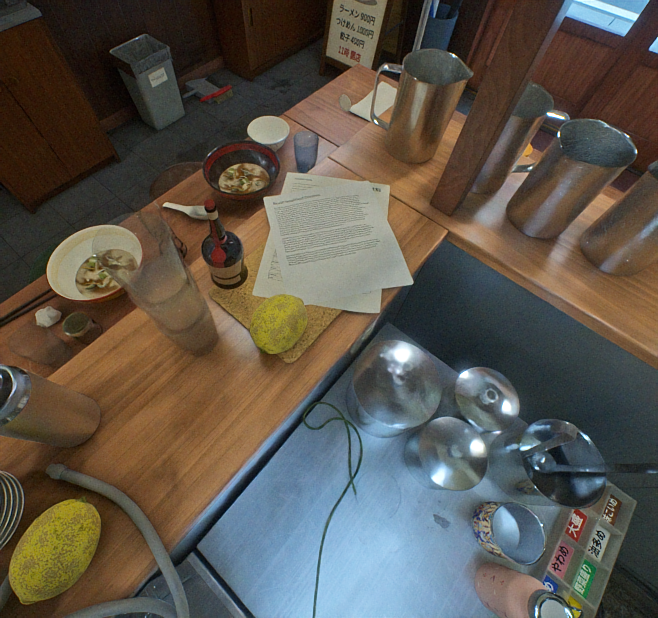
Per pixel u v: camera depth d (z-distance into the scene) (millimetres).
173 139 2314
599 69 2114
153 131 2347
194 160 2226
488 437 712
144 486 437
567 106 2330
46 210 2008
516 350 783
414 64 647
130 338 529
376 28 2269
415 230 639
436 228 642
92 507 397
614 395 681
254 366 513
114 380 499
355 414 671
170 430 469
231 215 947
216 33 2513
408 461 663
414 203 669
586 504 556
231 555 612
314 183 686
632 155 515
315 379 506
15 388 334
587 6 3563
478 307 772
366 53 2396
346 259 598
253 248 612
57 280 761
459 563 613
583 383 714
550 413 853
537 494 572
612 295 582
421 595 591
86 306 810
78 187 2097
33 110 1710
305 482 667
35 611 379
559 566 606
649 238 523
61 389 404
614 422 730
